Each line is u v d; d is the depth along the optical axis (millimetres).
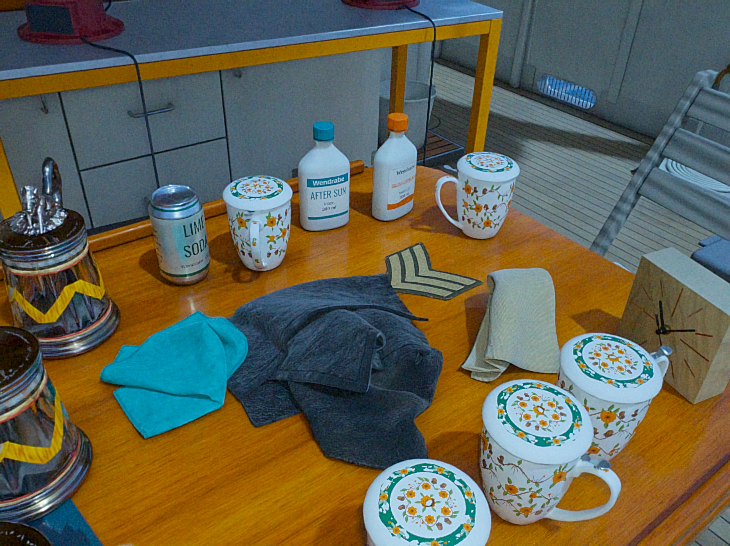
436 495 449
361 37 1459
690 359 681
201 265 831
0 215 1736
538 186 2751
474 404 682
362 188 1085
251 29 1410
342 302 751
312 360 671
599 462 487
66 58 1198
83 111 1737
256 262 816
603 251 1418
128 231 912
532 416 513
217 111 1977
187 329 719
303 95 2139
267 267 866
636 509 581
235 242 847
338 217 962
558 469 498
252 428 645
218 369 680
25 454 526
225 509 568
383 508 441
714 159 1249
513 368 730
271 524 557
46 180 733
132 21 1434
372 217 1005
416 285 852
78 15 1282
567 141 3168
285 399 674
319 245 932
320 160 904
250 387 677
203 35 1358
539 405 523
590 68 3402
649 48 3108
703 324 656
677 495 595
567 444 494
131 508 566
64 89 1195
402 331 693
